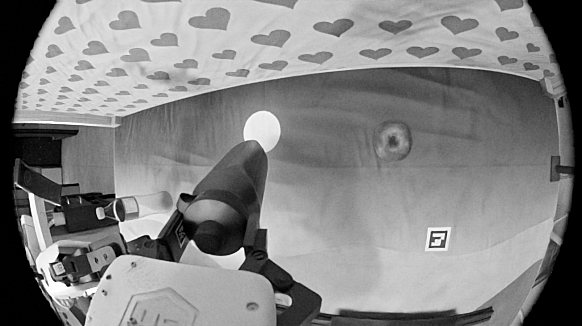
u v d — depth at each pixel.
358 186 0.427
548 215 0.232
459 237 0.347
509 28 0.156
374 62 0.393
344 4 0.223
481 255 0.323
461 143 0.349
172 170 0.620
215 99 0.554
